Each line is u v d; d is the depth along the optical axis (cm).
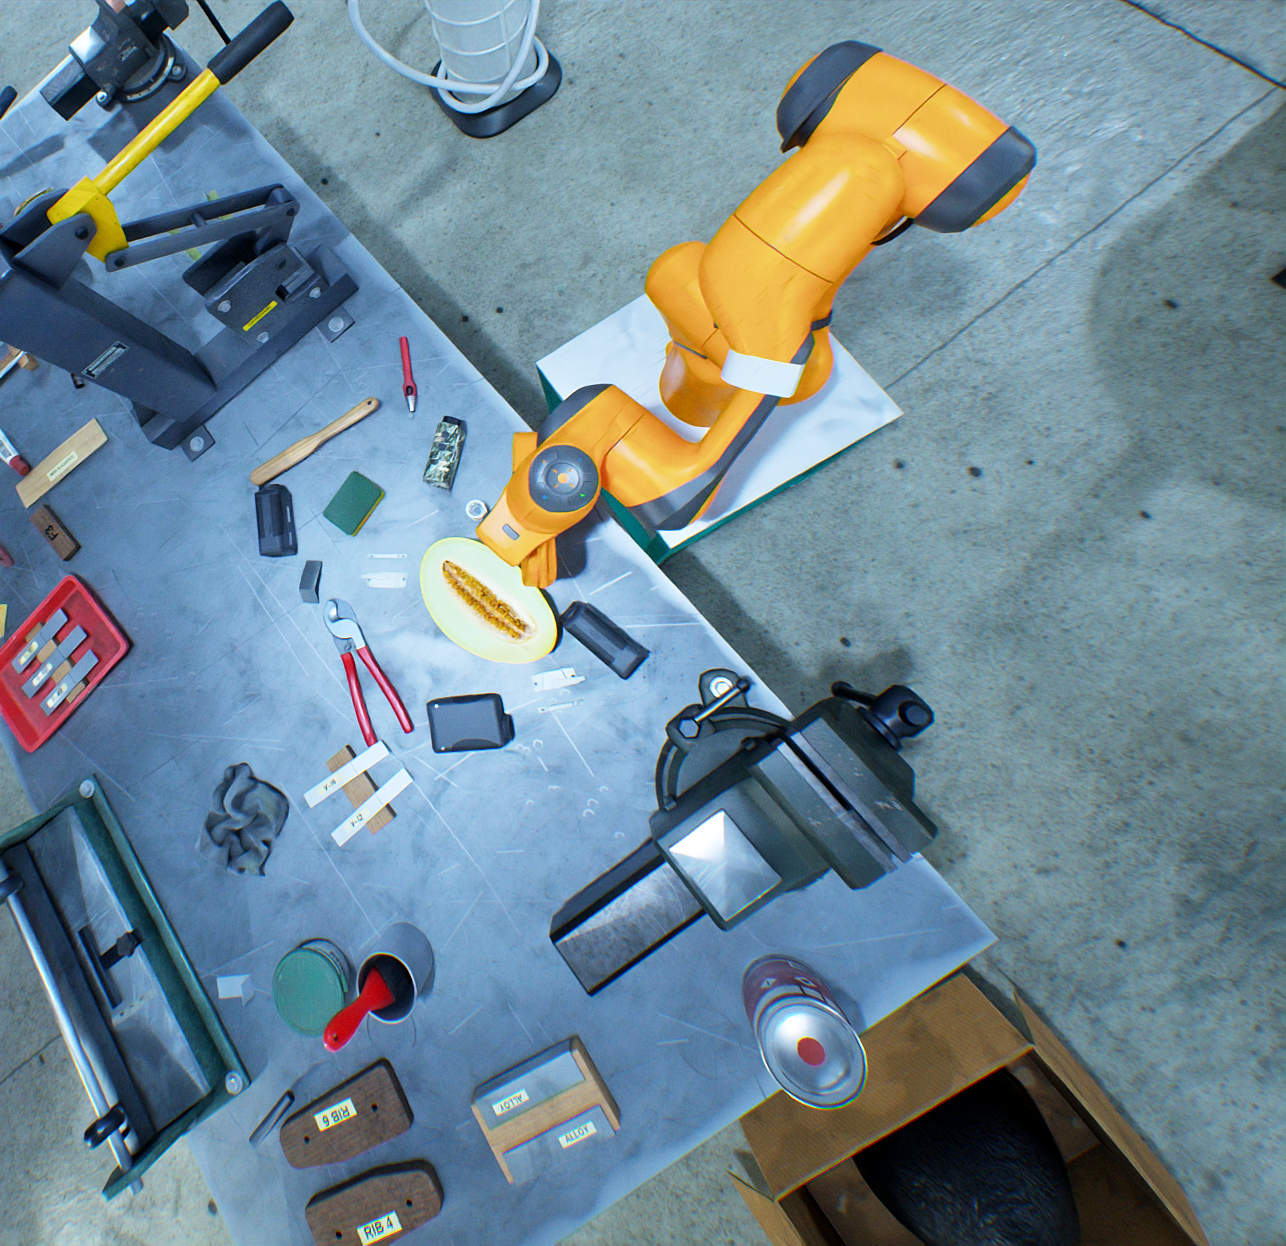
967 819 170.4
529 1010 115.9
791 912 108.9
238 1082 124.5
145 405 135.3
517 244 233.7
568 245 228.7
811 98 77.1
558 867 119.0
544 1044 114.3
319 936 127.3
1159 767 162.8
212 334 160.7
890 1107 141.1
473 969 119.4
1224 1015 151.7
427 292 239.2
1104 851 162.4
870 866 87.9
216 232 116.9
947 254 197.3
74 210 99.4
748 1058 106.7
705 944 111.1
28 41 321.3
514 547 97.0
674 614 122.1
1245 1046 149.9
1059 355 184.9
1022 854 166.3
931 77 74.6
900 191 71.0
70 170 183.8
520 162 239.6
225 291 126.8
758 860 96.4
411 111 256.0
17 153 190.6
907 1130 144.2
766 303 76.0
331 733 134.3
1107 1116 135.6
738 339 78.8
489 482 135.9
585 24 243.7
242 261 134.9
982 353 189.9
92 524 159.1
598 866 117.4
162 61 178.3
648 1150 107.8
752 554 195.2
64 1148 213.6
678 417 137.1
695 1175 170.7
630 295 219.6
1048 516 178.4
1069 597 173.8
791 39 222.4
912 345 194.9
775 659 188.4
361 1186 115.3
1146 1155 136.0
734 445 82.2
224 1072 124.9
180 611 148.5
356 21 198.2
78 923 131.7
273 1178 121.3
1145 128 190.3
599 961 101.4
